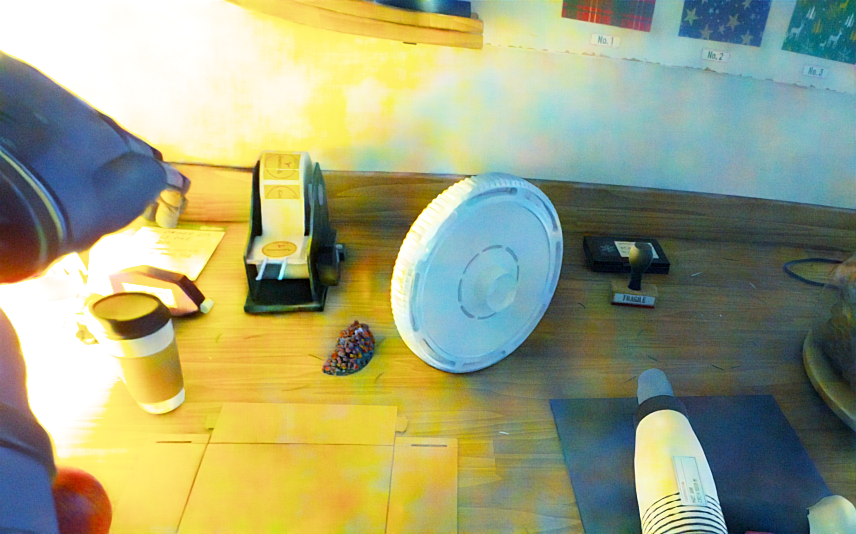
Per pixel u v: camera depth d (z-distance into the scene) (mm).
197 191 850
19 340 239
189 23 754
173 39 761
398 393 698
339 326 760
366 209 917
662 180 985
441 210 581
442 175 910
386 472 618
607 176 966
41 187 299
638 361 803
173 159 836
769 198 1035
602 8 780
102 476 567
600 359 794
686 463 580
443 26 685
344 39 775
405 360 736
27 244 273
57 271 738
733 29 822
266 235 745
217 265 813
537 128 897
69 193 319
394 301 619
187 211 866
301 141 848
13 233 266
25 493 214
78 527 479
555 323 830
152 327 560
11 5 754
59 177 318
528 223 658
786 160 991
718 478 680
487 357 735
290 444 623
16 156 297
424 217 584
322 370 700
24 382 239
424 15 675
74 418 608
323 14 662
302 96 810
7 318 237
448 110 857
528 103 869
